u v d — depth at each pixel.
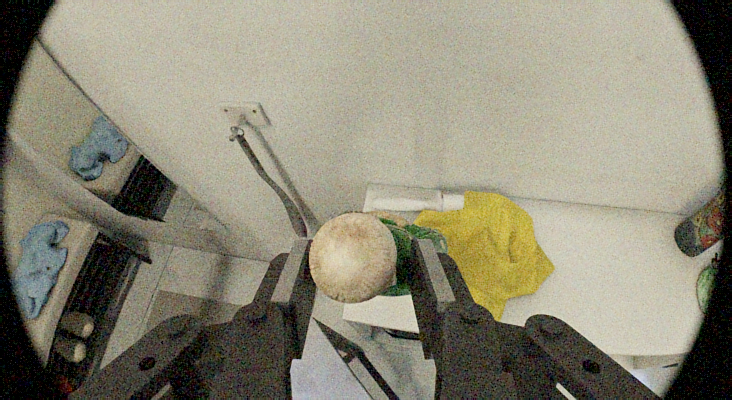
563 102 0.404
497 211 0.555
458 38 0.357
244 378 0.054
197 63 0.459
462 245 0.559
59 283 1.034
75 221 1.175
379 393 1.147
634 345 0.460
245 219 1.017
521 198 0.619
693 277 0.493
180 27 0.403
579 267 0.538
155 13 0.387
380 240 0.093
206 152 0.687
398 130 0.515
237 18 0.381
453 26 0.345
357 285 0.088
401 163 0.594
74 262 1.090
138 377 0.057
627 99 0.374
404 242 0.127
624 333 0.472
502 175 0.571
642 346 0.456
